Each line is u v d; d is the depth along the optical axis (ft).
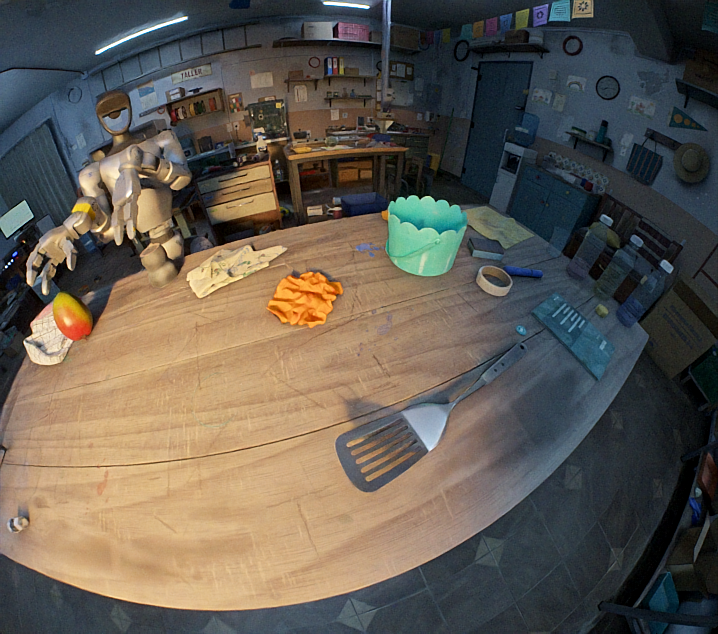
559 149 5.774
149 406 0.938
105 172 1.267
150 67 4.437
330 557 0.571
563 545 1.532
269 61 6.412
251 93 7.201
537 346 1.216
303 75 7.046
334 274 1.691
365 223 2.267
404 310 1.442
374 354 1.224
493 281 1.650
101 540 0.381
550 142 5.983
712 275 1.899
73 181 5.545
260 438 0.902
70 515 0.383
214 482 0.737
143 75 4.405
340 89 8.300
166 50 4.257
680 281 2.377
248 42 5.469
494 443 0.857
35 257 0.722
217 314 1.421
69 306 1.016
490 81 6.933
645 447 2.071
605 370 1.034
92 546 0.334
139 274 1.798
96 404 0.873
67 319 0.993
